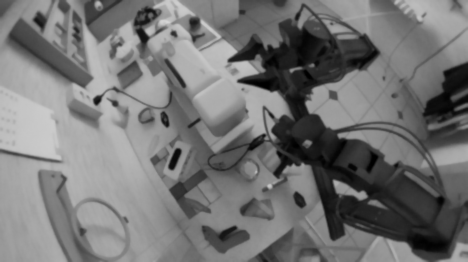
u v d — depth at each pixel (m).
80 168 0.267
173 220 0.521
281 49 0.305
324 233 1.176
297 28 0.231
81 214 0.204
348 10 1.590
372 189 0.191
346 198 0.399
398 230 0.202
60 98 0.286
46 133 0.199
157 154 0.580
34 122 0.173
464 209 0.080
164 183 0.556
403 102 1.459
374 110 1.428
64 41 0.332
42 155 0.171
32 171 0.139
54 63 0.275
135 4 0.832
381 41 1.483
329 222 0.491
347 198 0.395
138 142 0.593
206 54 0.681
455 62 0.660
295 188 0.549
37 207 0.122
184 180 0.559
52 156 0.196
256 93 0.632
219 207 0.539
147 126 0.607
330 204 0.481
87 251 0.142
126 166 0.468
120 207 0.324
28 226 0.091
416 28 0.924
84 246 0.142
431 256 0.107
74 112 0.330
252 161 0.350
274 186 0.537
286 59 0.310
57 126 0.244
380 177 0.182
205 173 0.564
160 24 0.641
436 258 0.096
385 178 0.177
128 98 0.639
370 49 0.348
